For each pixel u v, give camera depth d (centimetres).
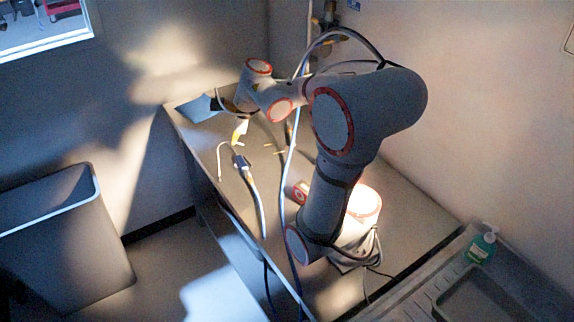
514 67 81.0
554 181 81.6
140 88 155.4
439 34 96.2
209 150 138.8
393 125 54.9
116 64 142.4
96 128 153.5
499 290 89.4
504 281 97.3
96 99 145.9
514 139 87.9
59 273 149.0
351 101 50.3
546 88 75.8
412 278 97.8
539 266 92.7
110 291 178.2
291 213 115.6
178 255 203.3
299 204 118.7
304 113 160.5
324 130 56.8
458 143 104.5
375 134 53.5
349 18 124.8
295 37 158.4
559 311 88.2
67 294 160.1
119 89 149.7
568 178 78.0
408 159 125.9
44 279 145.6
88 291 167.9
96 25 127.9
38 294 148.7
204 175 211.2
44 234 131.9
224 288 188.5
